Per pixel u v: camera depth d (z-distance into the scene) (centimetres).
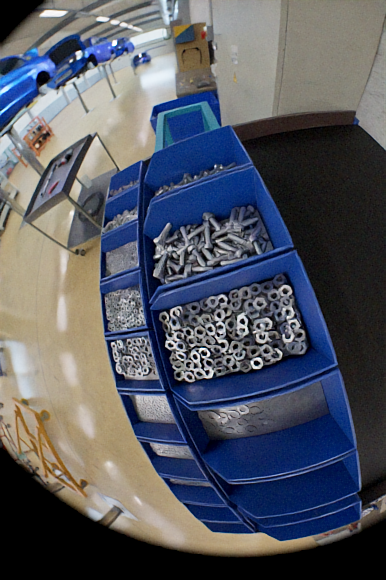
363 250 32.6
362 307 28.4
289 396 23.8
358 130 48.1
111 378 101.5
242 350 25.2
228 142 38.3
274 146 47.4
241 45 42.4
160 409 24.3
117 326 30.8
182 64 185.5
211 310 30.1
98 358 108.2
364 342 25.7
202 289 24.0
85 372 99.5
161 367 23.3
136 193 40.2
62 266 145.3
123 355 28.5
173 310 28.8
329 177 40.8
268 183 42.1
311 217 37.1
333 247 33.9
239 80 61.2
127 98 380.0
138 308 32.3
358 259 32.1
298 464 10.4
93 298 132.1
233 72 63.1
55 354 100.7
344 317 28.4
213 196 31.4
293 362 22.1
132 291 33.5
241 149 31.5
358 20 13.8
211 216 34.7
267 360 24.7
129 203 42.1
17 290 125.7
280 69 34.4
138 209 35.4
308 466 9.4
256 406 23.7
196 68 200.1
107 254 37.7
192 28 122.2
